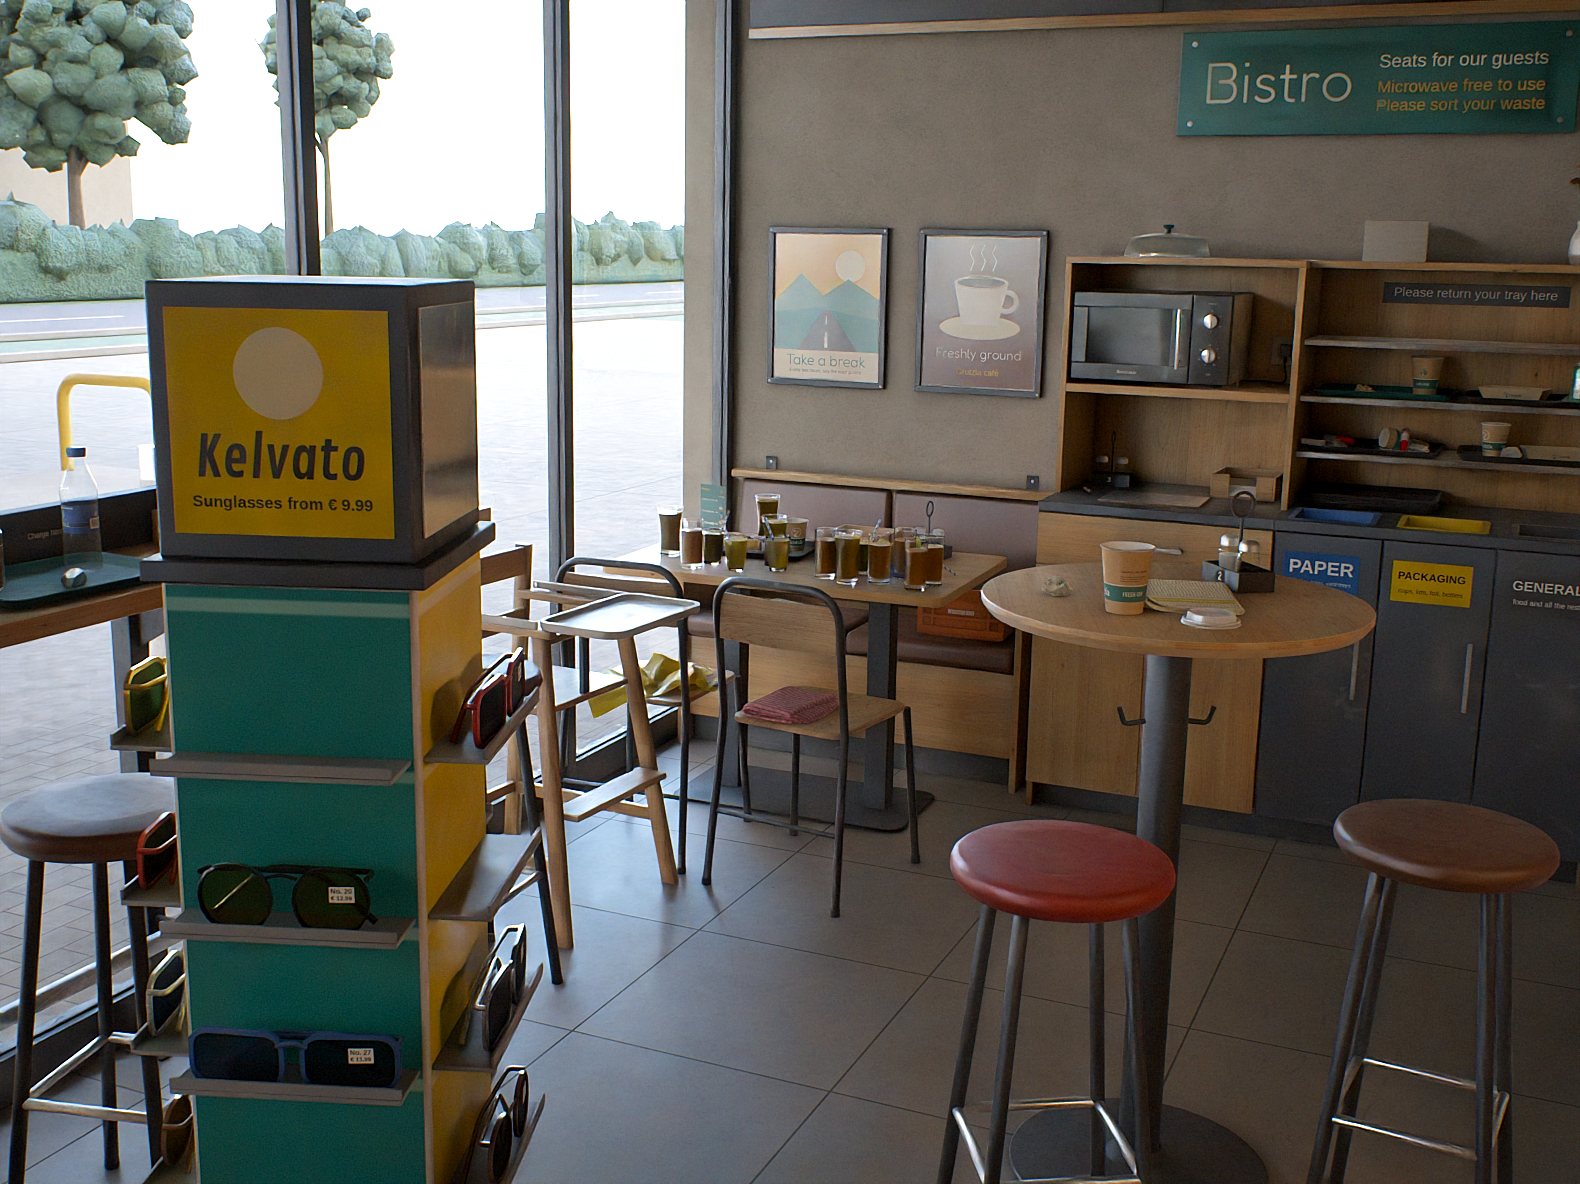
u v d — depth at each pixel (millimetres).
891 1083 3403
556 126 4709
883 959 3990
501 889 1204
